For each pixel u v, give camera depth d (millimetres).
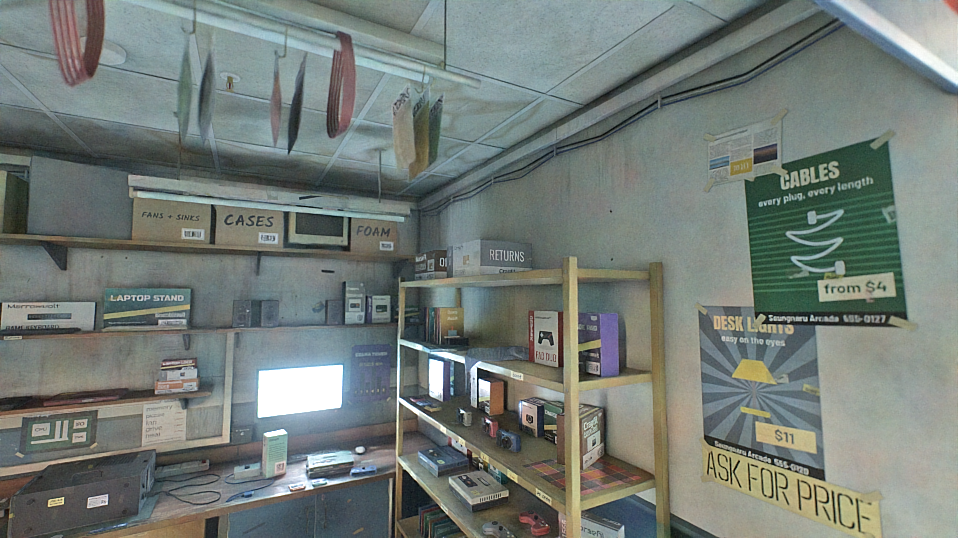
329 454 2627
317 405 2814
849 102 998
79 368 2399
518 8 1186
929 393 869
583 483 1344
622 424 1548
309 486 2328
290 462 2642
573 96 1700
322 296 3041
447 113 1859
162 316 2547
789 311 1088
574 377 1204
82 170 2238
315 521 2337
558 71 1513
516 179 2213
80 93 1703
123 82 1612
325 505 2329
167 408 2575
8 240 2119
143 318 2503
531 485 1341
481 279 1668
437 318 2214
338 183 3012
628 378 1351
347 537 2401
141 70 1525
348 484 2390
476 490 1903
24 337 2107
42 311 2300
